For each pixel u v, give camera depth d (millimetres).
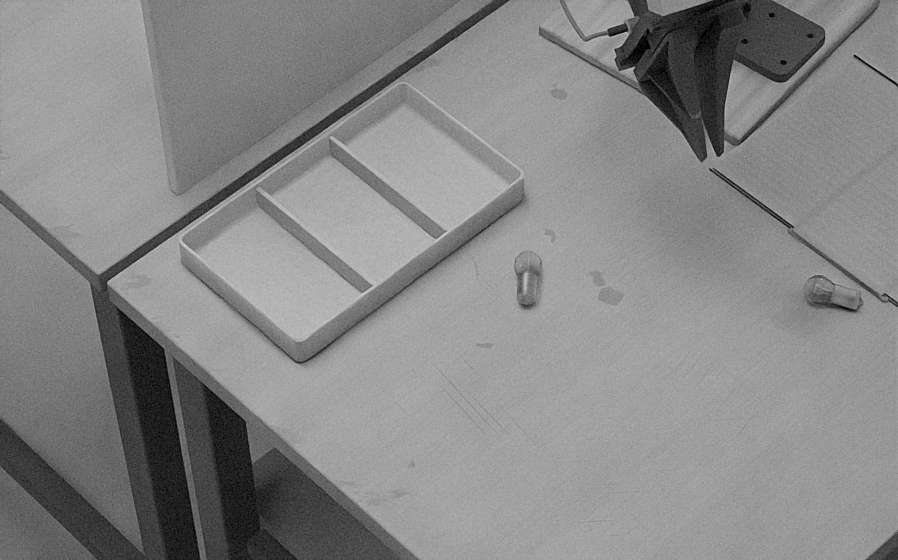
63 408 3051
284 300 2119
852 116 2226
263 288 2127
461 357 2085
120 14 2327
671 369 2074
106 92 2269
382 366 2081
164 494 2481
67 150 2228
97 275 2146
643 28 1950
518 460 2022
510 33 2304
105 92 2269
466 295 2124
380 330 2103
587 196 2186
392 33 2281
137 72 2283
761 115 2223
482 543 1976
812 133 2215
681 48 1934
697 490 2002
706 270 2135
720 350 2084
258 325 2098
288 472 2432
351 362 2084
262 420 2051
